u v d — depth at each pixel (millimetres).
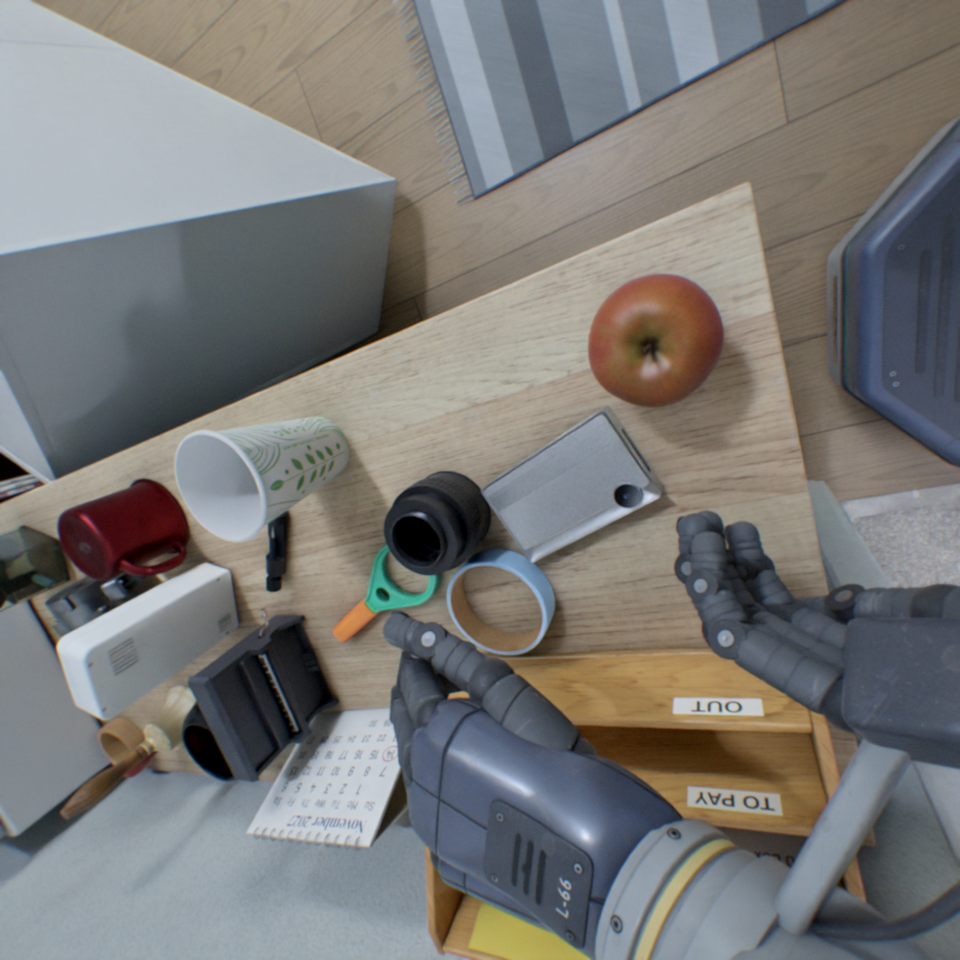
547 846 166
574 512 347
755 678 317
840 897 138
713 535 190
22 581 619
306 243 901
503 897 190
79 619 553
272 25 1105
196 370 835
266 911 504
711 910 132
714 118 875
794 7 787
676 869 147
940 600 179
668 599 360
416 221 1135
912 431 729
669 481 330
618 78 902
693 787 311
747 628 173
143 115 903
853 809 115
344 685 536
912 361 693
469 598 429
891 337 693
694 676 336
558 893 163
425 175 1093
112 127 832
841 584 667
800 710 284
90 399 701
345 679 532
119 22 1243
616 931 143
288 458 352
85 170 707
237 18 1129
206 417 474
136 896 580
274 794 501
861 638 114
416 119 1060
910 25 752
